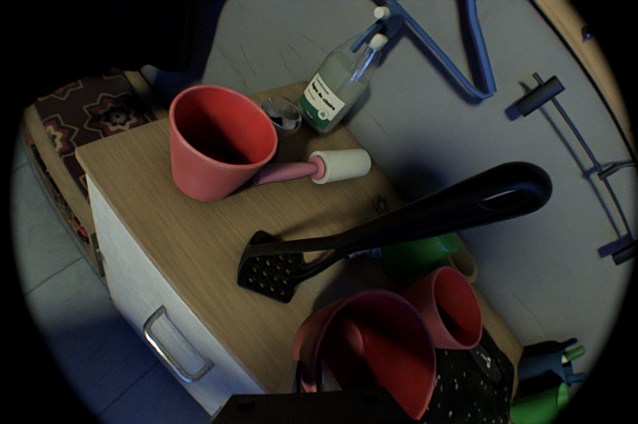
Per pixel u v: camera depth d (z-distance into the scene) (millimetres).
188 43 594
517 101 395
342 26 484
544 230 455
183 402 840
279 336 296
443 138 484
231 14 596
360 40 354
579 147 372
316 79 447
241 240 324
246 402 88
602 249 408
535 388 479
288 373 162
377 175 553
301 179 427
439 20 401
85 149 266
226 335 266
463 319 377
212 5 611
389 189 554
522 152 423
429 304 324
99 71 776
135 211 271
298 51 555
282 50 573
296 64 572
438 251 388
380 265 437
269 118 308
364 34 349
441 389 362
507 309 566
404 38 441
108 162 275
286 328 304
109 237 338
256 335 283
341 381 258
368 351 270
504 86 395
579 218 413
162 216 285
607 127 336
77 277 829
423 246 399
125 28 435
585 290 453
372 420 76
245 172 265
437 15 399
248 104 306
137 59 508
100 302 840
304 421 77
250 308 293
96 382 723
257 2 548
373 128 547
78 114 692
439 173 517
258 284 310
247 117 316
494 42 375
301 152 457
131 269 346
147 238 266
